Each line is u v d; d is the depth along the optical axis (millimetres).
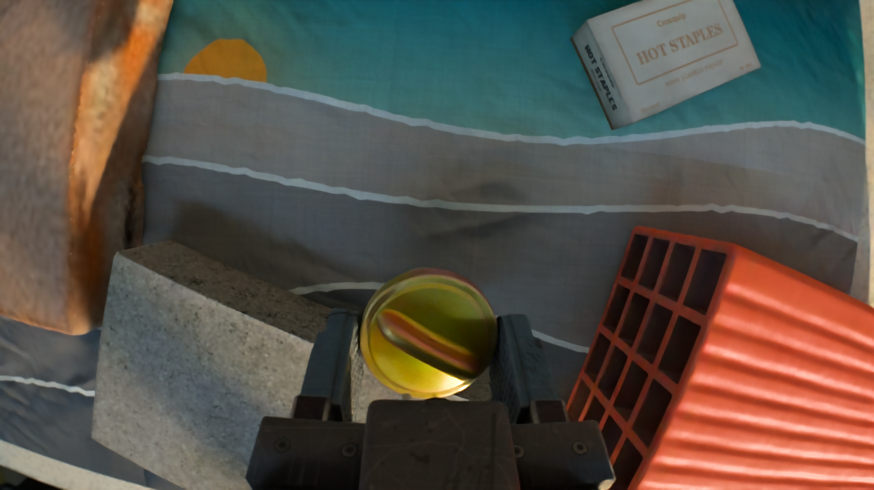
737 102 244
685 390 157
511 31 232
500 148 239
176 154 229
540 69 235
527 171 242
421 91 233
